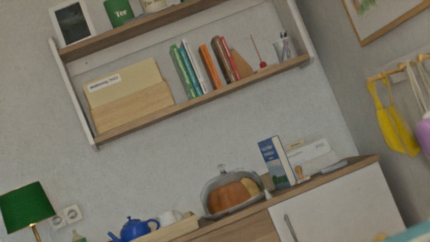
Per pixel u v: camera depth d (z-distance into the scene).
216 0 2.997
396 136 2.377
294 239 2.621
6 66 3.019
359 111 2.886
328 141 3.117
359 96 2.813
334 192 2.688
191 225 2.633
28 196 2.792
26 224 2.767
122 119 2.847
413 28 2.106
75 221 2.963
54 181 3.006
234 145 3.081
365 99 2.759
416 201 2.661
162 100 2.865
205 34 3.101
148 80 2.883
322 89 3.129
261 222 2.657
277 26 3.130
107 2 2.924
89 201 3.013
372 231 2.691
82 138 3.027
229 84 2.872
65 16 2.950
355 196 2.694
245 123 3.091
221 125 3.081
